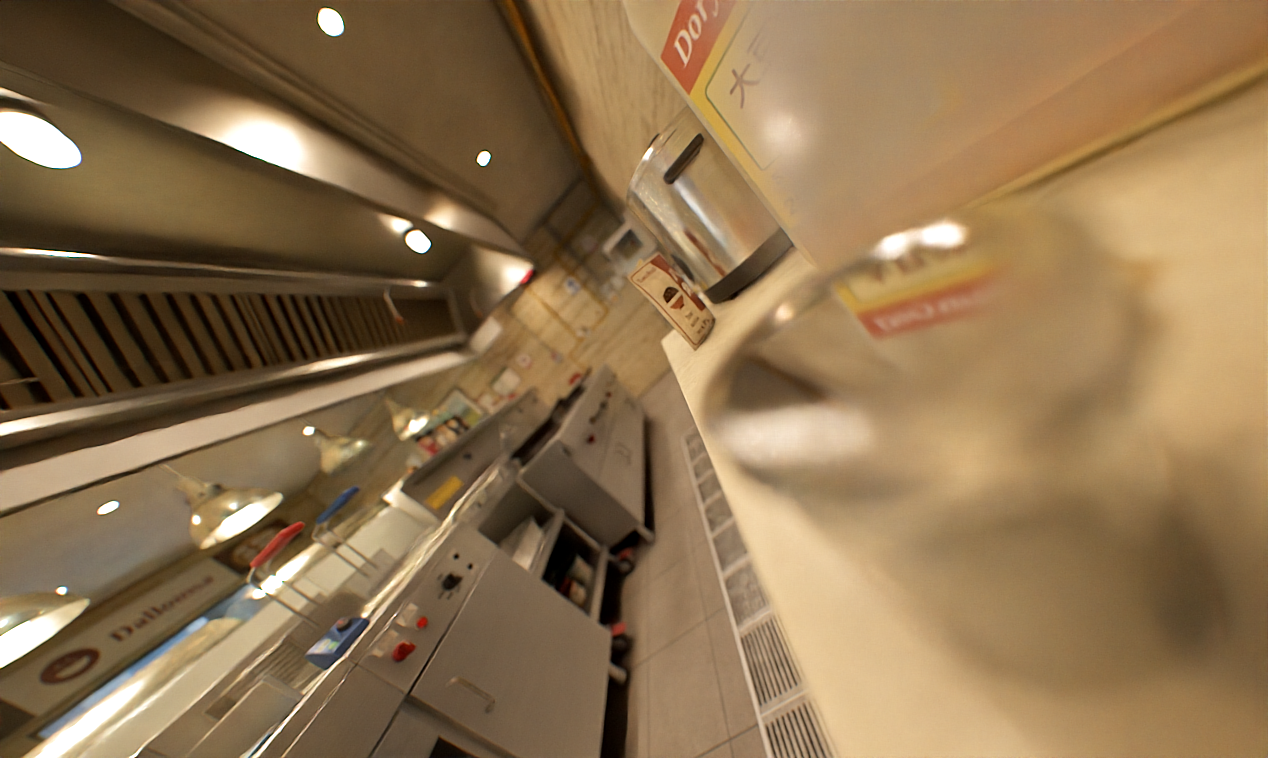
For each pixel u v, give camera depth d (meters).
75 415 0.921
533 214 3.469
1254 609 0.051
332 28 1.163
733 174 0.469
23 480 0.835
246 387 1.339
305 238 1.595
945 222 0.057
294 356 1.556
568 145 2.841
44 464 0.877
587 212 3.676
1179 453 0.068
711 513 1.414
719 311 0.576
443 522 1.547
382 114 1.526
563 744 0.762
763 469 0.050
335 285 1.807
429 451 1.792
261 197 1.313
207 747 0.627
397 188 1.397
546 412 3.139
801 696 0.707
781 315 0.092
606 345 4.199
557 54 1.369
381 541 1.406
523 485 1.410
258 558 0.663
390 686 0.611
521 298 4.035
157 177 1.040
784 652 0.797
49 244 0.964
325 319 1.763
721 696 0.832
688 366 0.448
